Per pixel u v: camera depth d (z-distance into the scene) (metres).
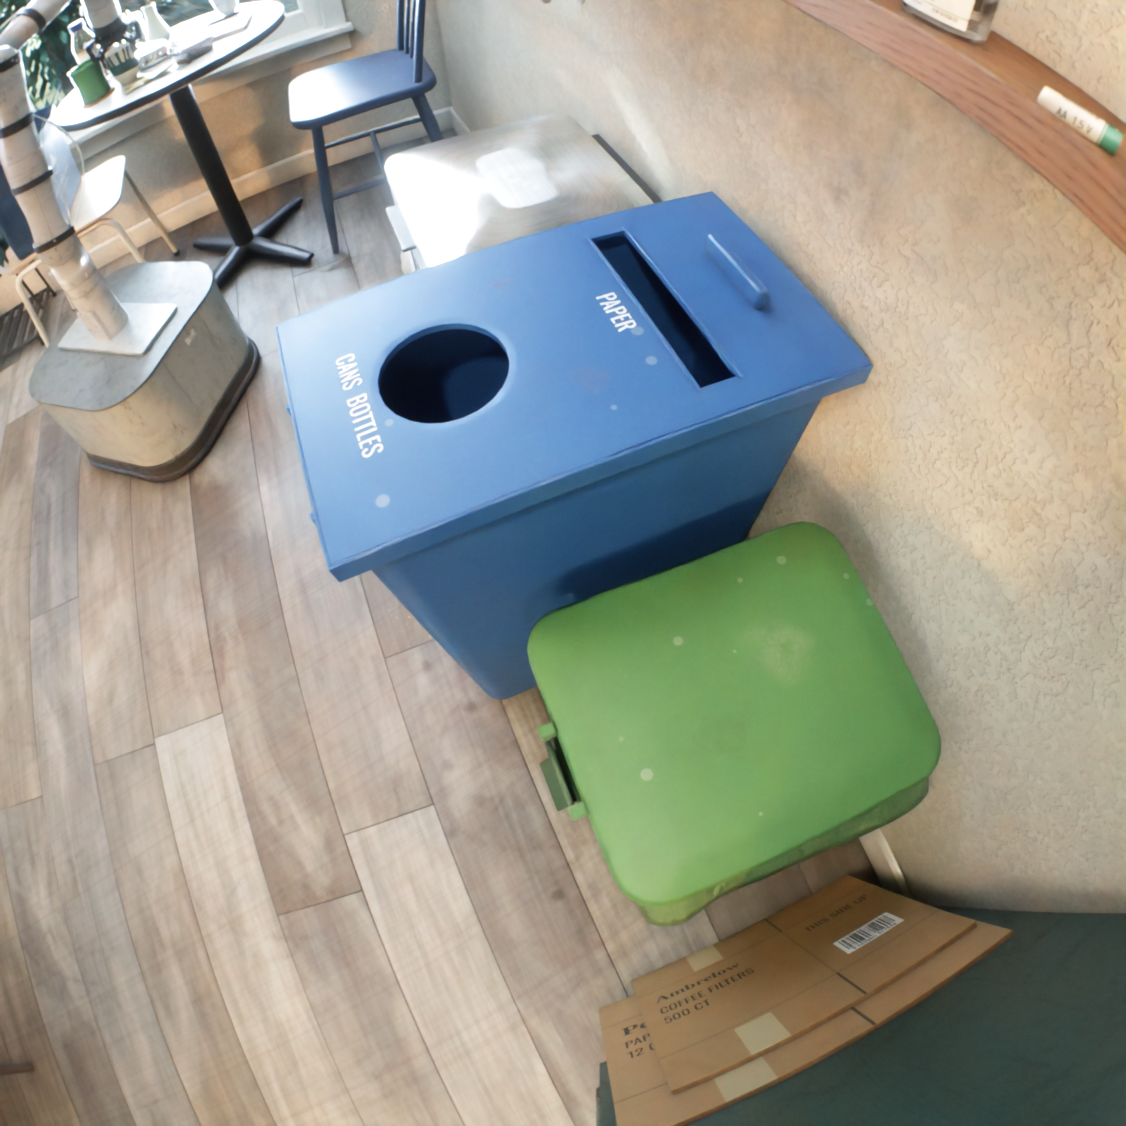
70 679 1.184
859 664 0.648
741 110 0.627
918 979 0.592
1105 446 0.383
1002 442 0.491
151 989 0.907
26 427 1.517
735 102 0.629
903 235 0.501
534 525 0.612
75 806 1.060
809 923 0.892
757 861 0.573
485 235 0.770
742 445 0.649
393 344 0.600
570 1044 0.906
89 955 0.921
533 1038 0.911
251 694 1.180
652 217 0.680
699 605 0.680
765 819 0.584
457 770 1.122
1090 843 0.492
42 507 1.387
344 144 1.935
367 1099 0.847
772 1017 0.656
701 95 0.681
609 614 0.685
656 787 0.600
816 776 0.599
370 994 0.939
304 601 1.265
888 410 0.632
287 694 1.181
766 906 1.006
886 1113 0.372
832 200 0.568
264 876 1.027
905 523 0.675
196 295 1.271
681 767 0.607
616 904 1.017
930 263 0.486
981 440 0.516
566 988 0.952
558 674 0.658
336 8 1.475
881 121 0.453
